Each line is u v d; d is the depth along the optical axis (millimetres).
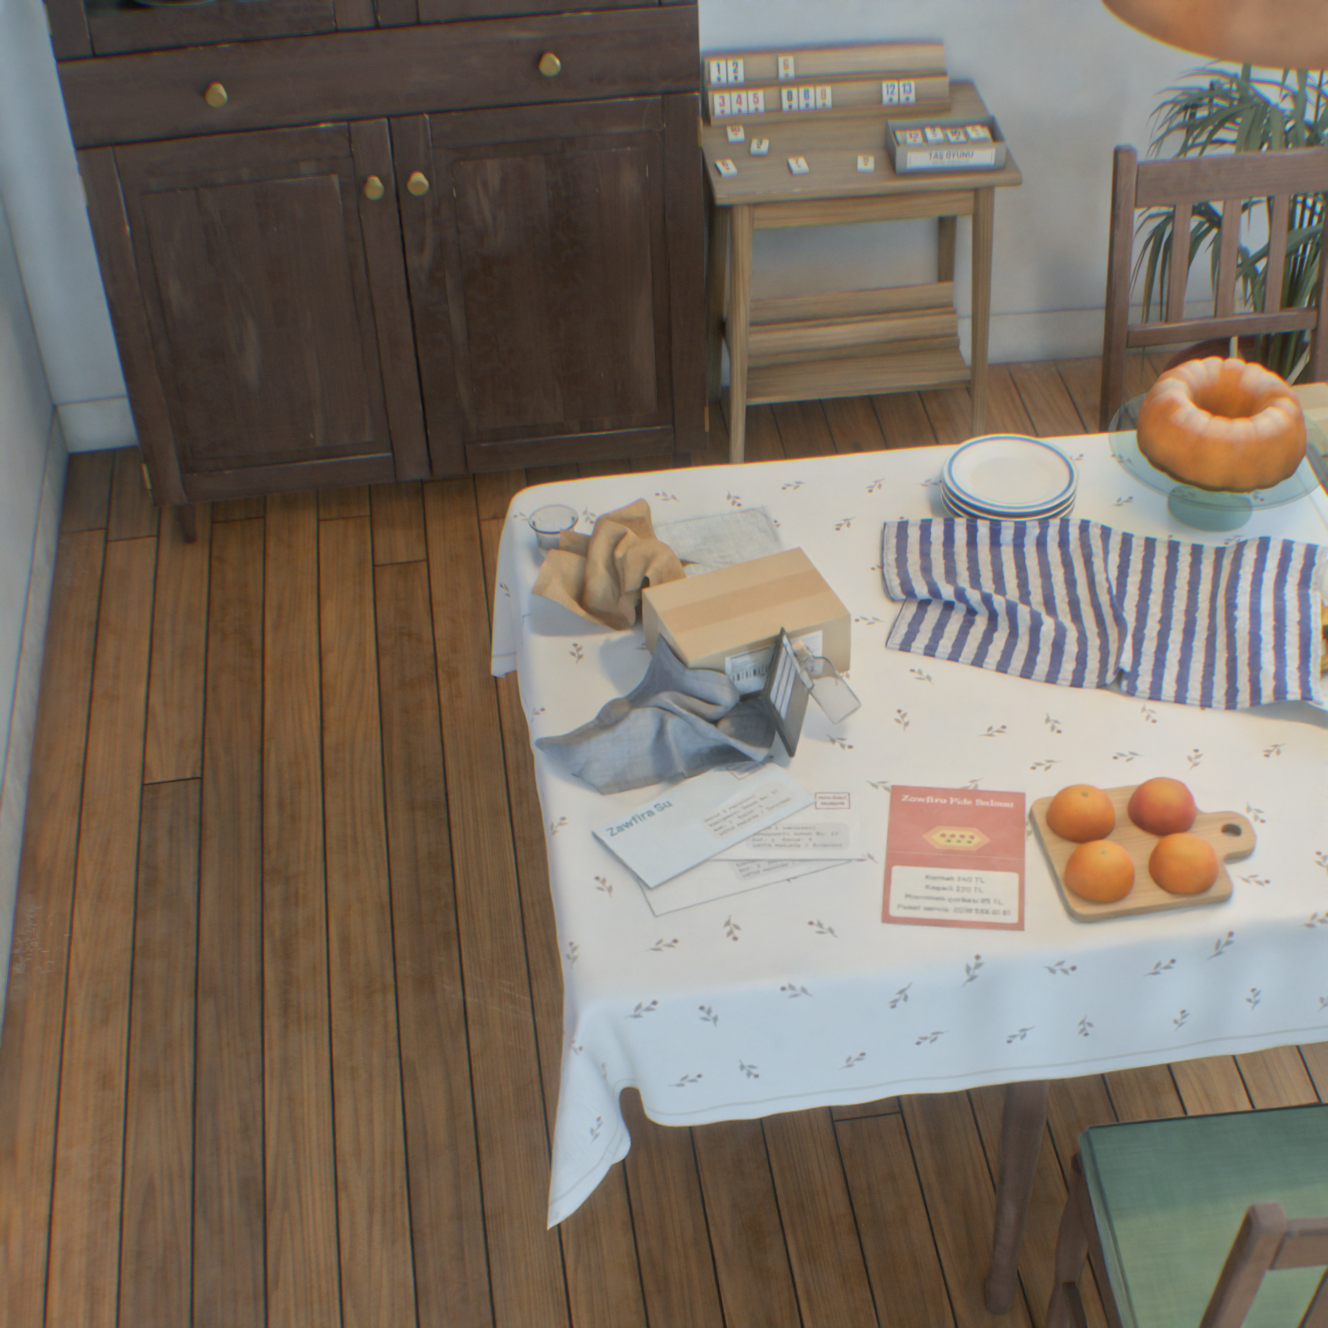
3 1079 3085
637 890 2310
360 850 3408
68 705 3639
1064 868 2317
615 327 3723
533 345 3720
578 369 3771
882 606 2637
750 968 2235
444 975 3232
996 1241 2729
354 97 3332
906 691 2530
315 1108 3059
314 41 3253
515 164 3468
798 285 4173
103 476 4093
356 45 3270
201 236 3458
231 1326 2810
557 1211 2366
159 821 3449
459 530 3975
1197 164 3144
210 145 3345
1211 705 2515
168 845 3412
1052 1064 2371
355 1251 2895
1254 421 2617
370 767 3538
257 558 3916
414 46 3289
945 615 2620
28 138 3674
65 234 3821
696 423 3892
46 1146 3005
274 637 3763
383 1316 2826
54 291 3898
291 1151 3006
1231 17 1867
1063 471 2739
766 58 3762
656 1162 3003
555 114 3415
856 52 3781
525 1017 3179
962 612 2624
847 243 4124
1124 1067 2399
